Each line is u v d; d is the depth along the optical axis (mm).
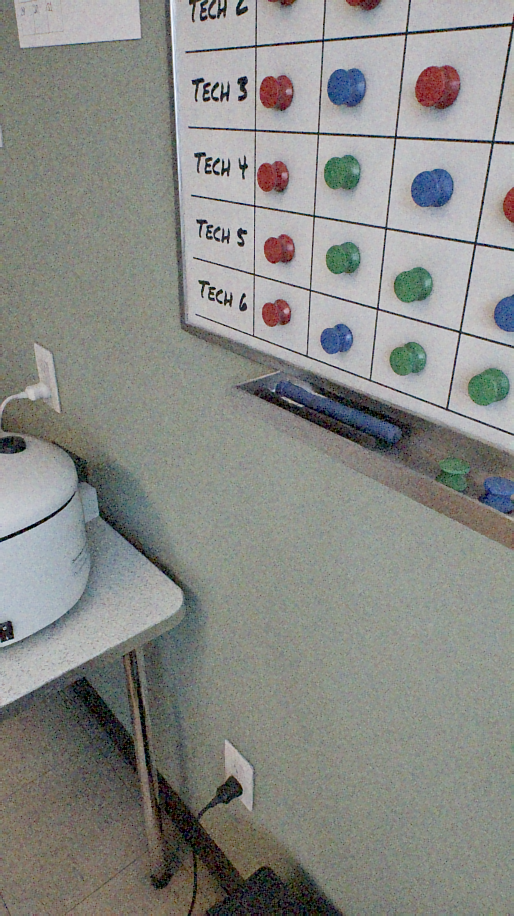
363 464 487
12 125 932
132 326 847
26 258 1047
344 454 499
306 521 689
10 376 1300
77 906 1230
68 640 837
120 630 854
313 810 887
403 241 470
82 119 780
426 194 424
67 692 1678
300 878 990
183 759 1229
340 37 457
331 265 508
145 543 1041
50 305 1032
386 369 521
